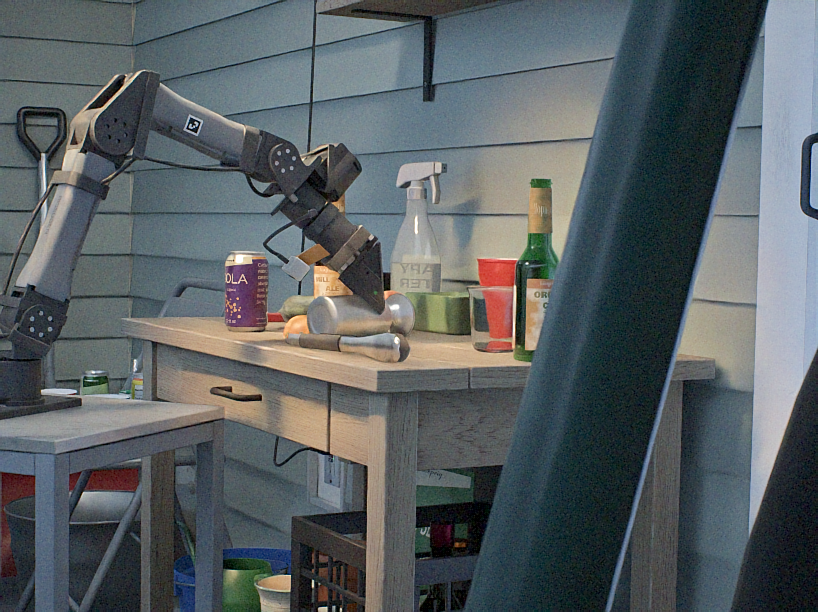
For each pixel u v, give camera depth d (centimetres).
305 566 214.2
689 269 30.6
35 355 185.9
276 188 208.0
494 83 248.3
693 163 30.4
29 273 187.5
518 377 181.6
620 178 30.5
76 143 193.2
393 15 260.4
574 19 227.6
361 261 209.2
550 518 29.6
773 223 188.5
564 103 230.0
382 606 177.8
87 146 189.4
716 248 199.6
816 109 177.6
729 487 198.0
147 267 401.6
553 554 29.5
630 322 29.9
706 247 201.4
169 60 384.4
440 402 181.1
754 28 31.2
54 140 397.5
